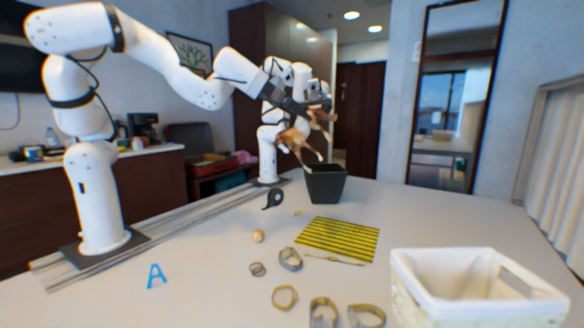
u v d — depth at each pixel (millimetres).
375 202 1138
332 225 905
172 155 1944
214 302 545
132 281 610
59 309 524
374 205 1102
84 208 642
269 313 516
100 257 649
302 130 650
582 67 1471
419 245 778
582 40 1450
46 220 1343
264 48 2741
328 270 655
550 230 814
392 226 904
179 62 562
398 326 487
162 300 550
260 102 2918
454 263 506
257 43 2773
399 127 2086
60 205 1386
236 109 3150
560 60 1513
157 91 2312
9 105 1529
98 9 497
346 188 1338
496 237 829
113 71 1985
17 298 554
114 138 741
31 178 1272
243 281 612
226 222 930
